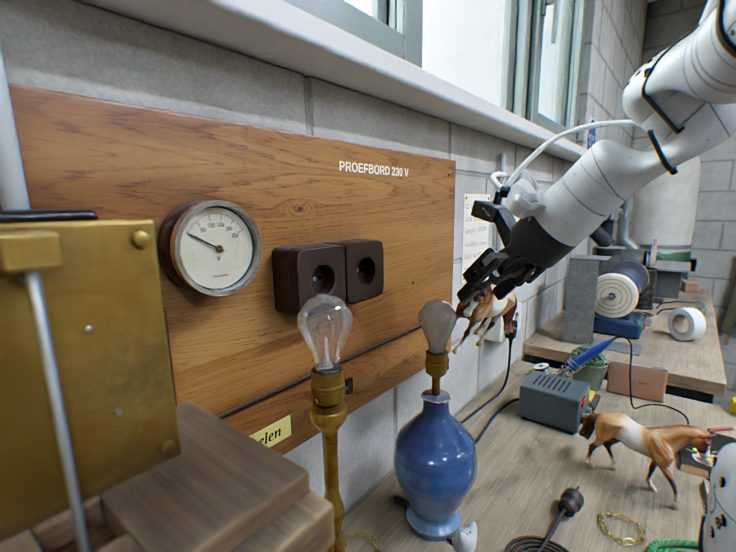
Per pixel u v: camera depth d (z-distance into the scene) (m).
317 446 0.624
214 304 0.433
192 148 0.395
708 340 1.413
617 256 1.704
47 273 0.156
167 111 0.373
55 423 0.147
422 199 0.740
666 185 2.548
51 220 0.285
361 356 0.649
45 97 0.303
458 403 1.031
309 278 0.475
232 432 0.228
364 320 0.645
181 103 0.404
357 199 0.598
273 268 0.487
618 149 0.420
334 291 0.512
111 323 0.176
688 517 0.686
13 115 0.280
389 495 0.745
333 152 0.548
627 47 2.386
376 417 0.743
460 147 0.880
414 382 0.840
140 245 0.179
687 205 2.547
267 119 0.485
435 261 0.806
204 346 0.430
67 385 0.165
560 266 1.710
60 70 0.326
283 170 0.485
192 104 0.413
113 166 0.344
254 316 0.476
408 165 0.692
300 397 0.551
